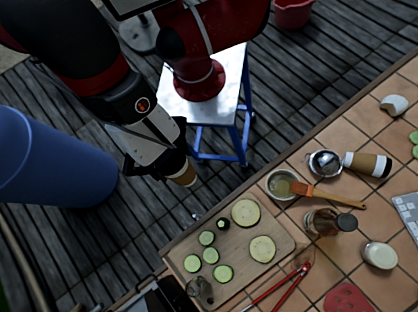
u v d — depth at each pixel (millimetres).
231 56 1035
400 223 689
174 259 737
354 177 742
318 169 716
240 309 688
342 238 700
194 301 712
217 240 734
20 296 1706
